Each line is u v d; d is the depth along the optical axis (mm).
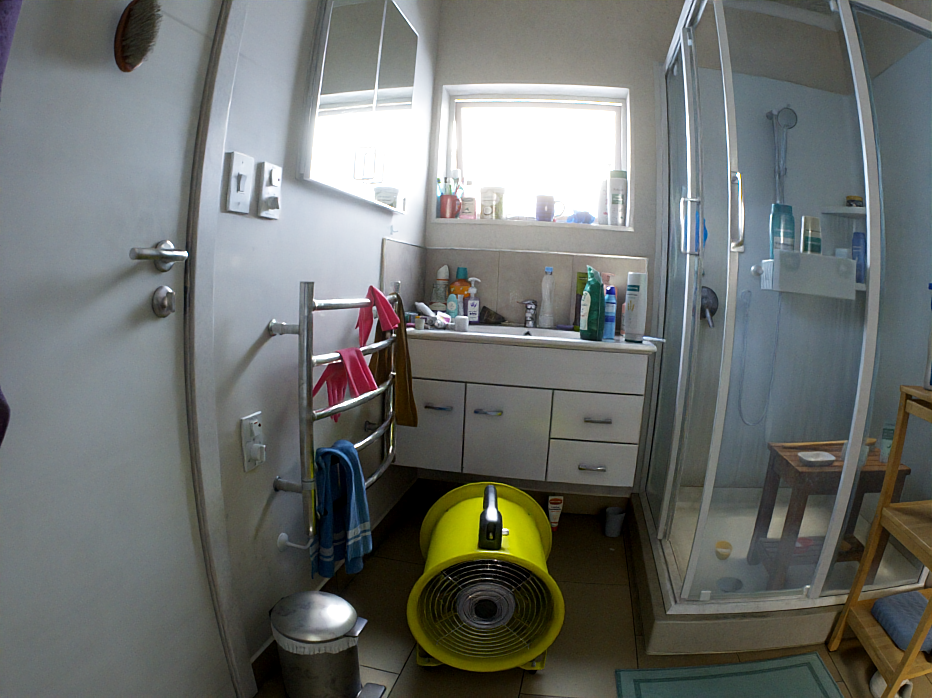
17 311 491
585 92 2147
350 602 1499
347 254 1520
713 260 2047
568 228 2160
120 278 686
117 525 678
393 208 1762
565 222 2281
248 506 1070
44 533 522
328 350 1447
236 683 952
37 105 459
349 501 1210
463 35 2149
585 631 1389
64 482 574
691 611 1260
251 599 1059
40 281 527
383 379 1675
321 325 1395
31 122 457
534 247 2195
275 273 1145
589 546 1952
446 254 2260
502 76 2140
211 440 924
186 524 859
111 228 653
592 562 1822
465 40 2150
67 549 562
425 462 1870
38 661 448
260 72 962
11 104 414
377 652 1261
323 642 946
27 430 510
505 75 2137
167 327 810
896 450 1015
